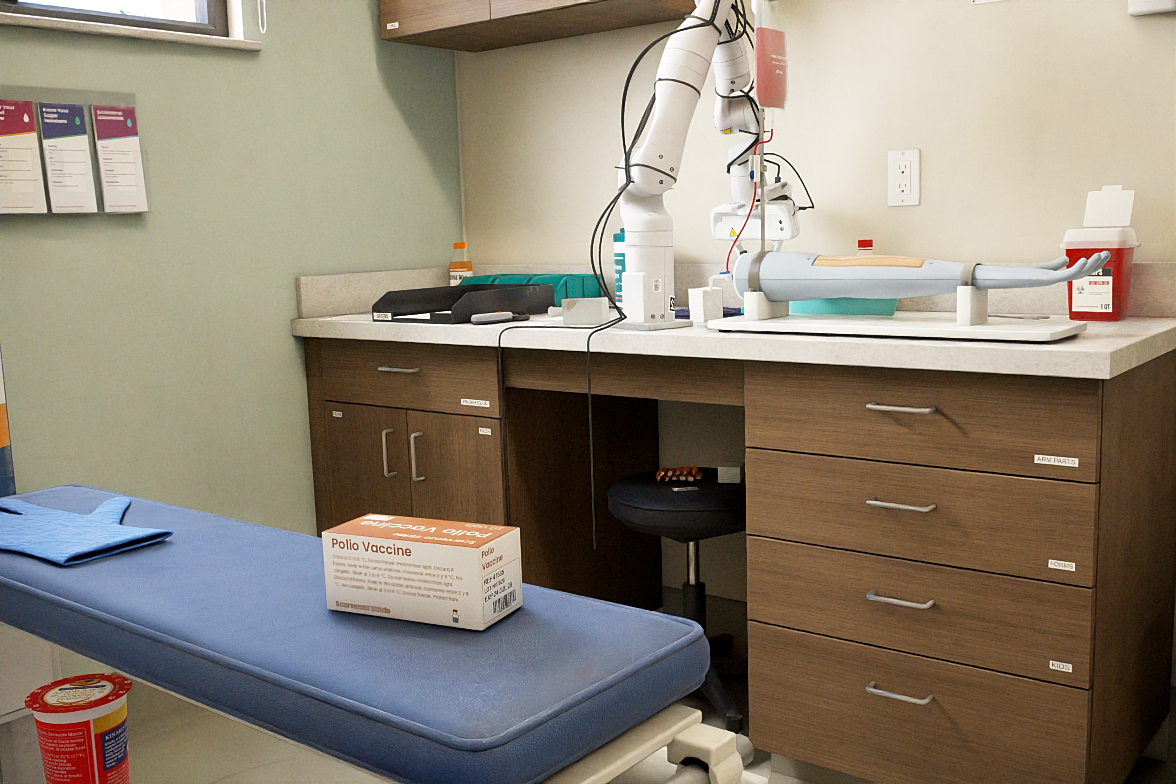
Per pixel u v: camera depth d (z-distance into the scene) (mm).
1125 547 1853
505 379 2429
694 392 2139
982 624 1830
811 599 2018
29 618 766
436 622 660
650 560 2891
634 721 605
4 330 2238
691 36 2153
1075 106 2179
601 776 571
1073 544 1725
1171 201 2098
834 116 2485
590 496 2684
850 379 1917
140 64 2425
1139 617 1962
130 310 2444
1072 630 1743
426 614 662
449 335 2444
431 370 2534
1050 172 2223
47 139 2265
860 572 1952
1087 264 1758
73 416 2359
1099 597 1746
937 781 1914
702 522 2304
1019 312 2275
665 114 2151
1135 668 1964
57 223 2308
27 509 959
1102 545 1740
